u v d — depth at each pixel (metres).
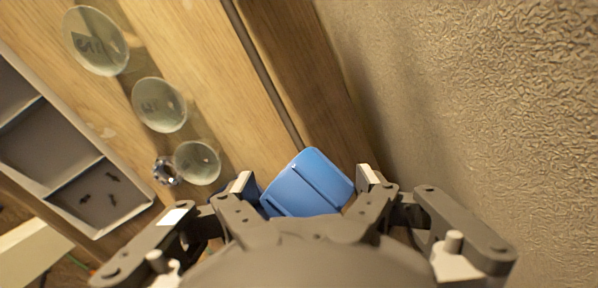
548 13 0.110
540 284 0.222
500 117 0.166
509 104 0.154
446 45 0.179
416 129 0.299
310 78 0.414
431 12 0.176
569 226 0.159
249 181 0.152
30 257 0.671
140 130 0.418
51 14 0.336
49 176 0.432
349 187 0.158
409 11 0.199
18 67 0.340
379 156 0.552
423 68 0.221
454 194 0.293
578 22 0.101
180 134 0.429
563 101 0.123
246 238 0.080
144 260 0.086
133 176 0.437
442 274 0.083
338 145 0.475
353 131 0.466
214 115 0.422
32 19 0.336
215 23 0.363
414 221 0.126
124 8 0.343
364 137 0.474
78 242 0.502
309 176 0.146
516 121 0.156
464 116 0.201
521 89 0.141
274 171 0.484
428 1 0.174
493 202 0.225
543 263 0.203
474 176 0.233
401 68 0.258
